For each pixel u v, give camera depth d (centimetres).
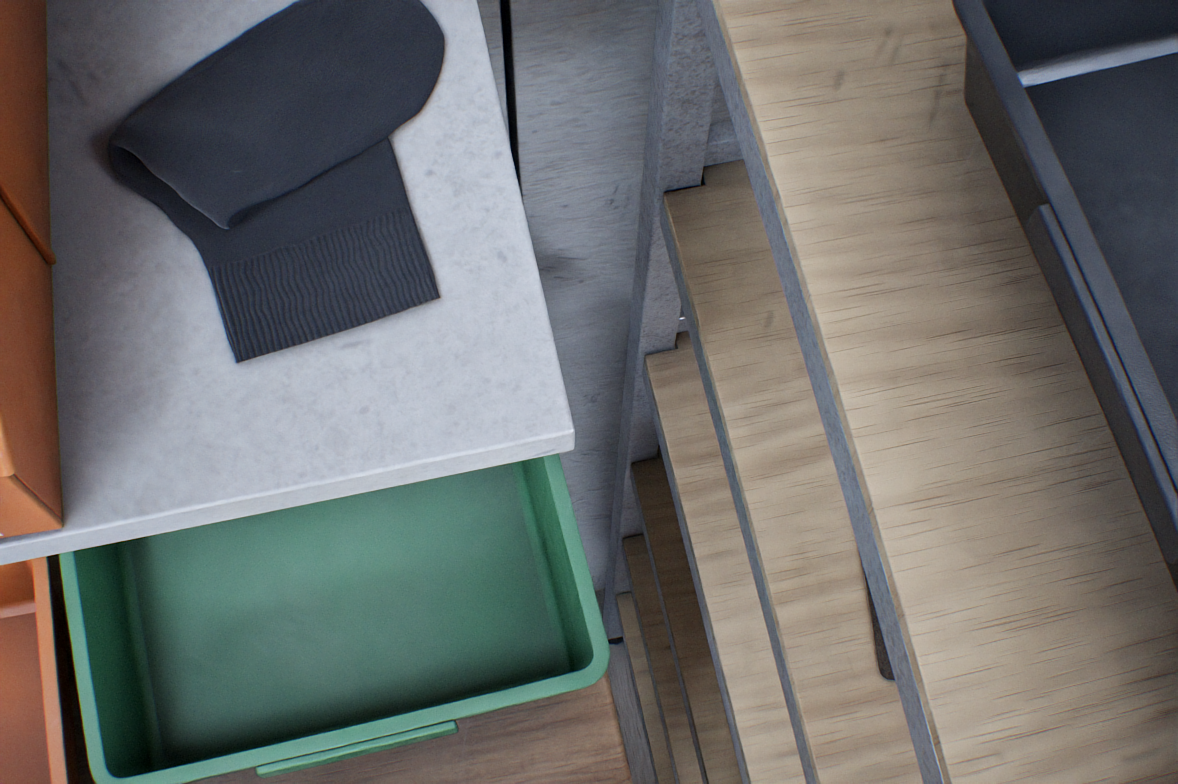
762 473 69.6
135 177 49.7
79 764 82.0
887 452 47.8
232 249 49.0
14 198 44.7
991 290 49.9
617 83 77.1
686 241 74.2
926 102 52.7
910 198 51.3
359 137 50.3
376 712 82.9
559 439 47.3
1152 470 41.4
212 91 51.0
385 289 48.5
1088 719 44.5
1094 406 48.4
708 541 90.2
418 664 83.9
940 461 47.7
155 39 52.6
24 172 47.3
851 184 51.4
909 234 50.7
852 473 48.9
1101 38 52.3
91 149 50.9
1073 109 52.2
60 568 78.7
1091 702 44.7
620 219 91.3
